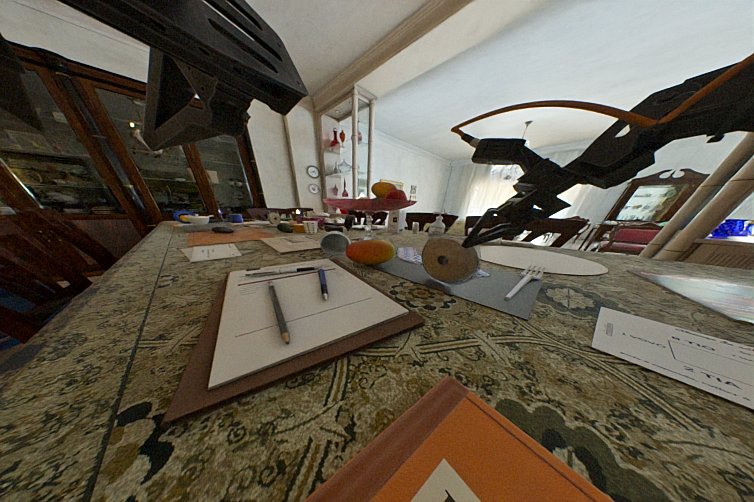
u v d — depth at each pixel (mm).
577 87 2379
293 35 1730
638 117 140
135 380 149
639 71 2089
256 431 117
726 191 926
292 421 123
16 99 75
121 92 1544
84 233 992
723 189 936
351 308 236
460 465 95
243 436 114
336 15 1541
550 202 166
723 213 950
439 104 2828
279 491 93
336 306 240
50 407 126
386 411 130
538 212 179
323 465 102
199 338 184
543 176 200
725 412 133
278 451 108
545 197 166
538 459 98
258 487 94
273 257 509
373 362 171
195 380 140
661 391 148
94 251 831
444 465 95
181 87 109
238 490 93
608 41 1729
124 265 409
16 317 425
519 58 1942
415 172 5279
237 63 77
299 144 2904
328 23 1610
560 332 218
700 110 131
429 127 3637
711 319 251
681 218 1191
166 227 1085
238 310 227
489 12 1378
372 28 1647
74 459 102
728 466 105
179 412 118
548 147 4581
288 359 160
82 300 261
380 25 1619
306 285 302
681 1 1391
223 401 132
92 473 97
